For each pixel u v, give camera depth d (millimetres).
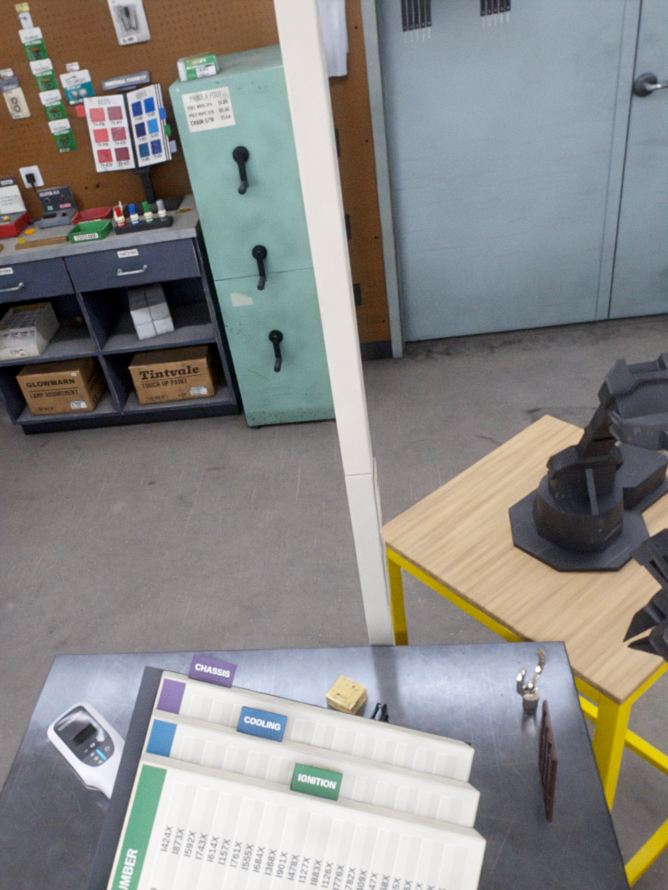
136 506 3024
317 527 2717
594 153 3027
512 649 974
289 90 608
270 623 2395
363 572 941
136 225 2902
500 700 918
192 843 575
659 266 3278
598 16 2740
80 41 2889
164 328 3261
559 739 864
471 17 2788
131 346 3235
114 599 2618
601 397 881
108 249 2932
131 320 3457
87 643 2476
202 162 2619
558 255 3300
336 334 739
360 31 2758
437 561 1220
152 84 2854
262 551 2671
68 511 3085
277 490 2934
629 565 1138
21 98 3032
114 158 2996
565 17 2754
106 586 2679
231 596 2523
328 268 698
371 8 2700
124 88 2956
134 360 3390
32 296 3099
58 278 3034
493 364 3364
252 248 2793
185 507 2958
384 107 2965
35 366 3491
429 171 3144
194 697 641
